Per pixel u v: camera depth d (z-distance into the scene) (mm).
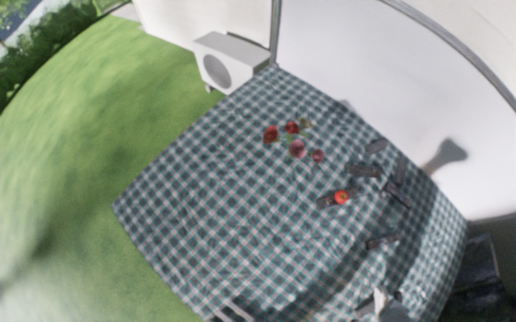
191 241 658
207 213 707
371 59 615
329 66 812
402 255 596
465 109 397
